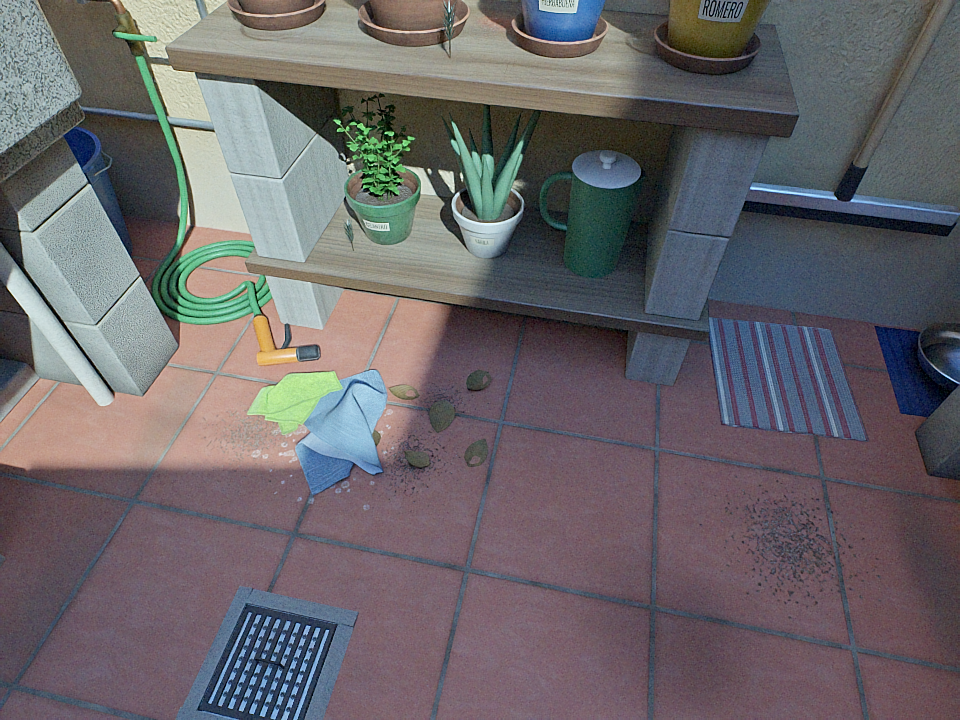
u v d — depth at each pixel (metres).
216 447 1.140
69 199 0.972
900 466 1.132
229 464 1.116
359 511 1.058
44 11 1.224
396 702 0.865
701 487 1.098
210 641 0.915
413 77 0.852
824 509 1.072
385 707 0.861
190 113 1.334
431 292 1.158
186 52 0.892
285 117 1.035
